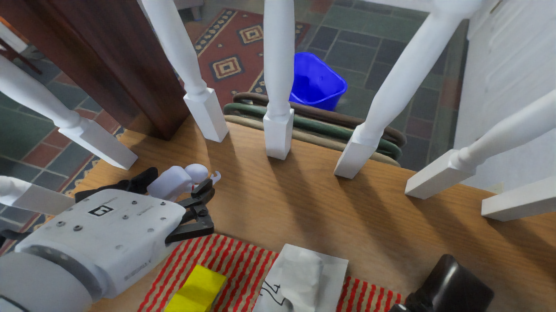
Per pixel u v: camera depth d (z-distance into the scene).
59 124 0.330
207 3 2.245
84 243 0.219
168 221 0.260
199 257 0.389
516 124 0.241
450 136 1.599
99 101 0.414
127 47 0.326
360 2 2.258
